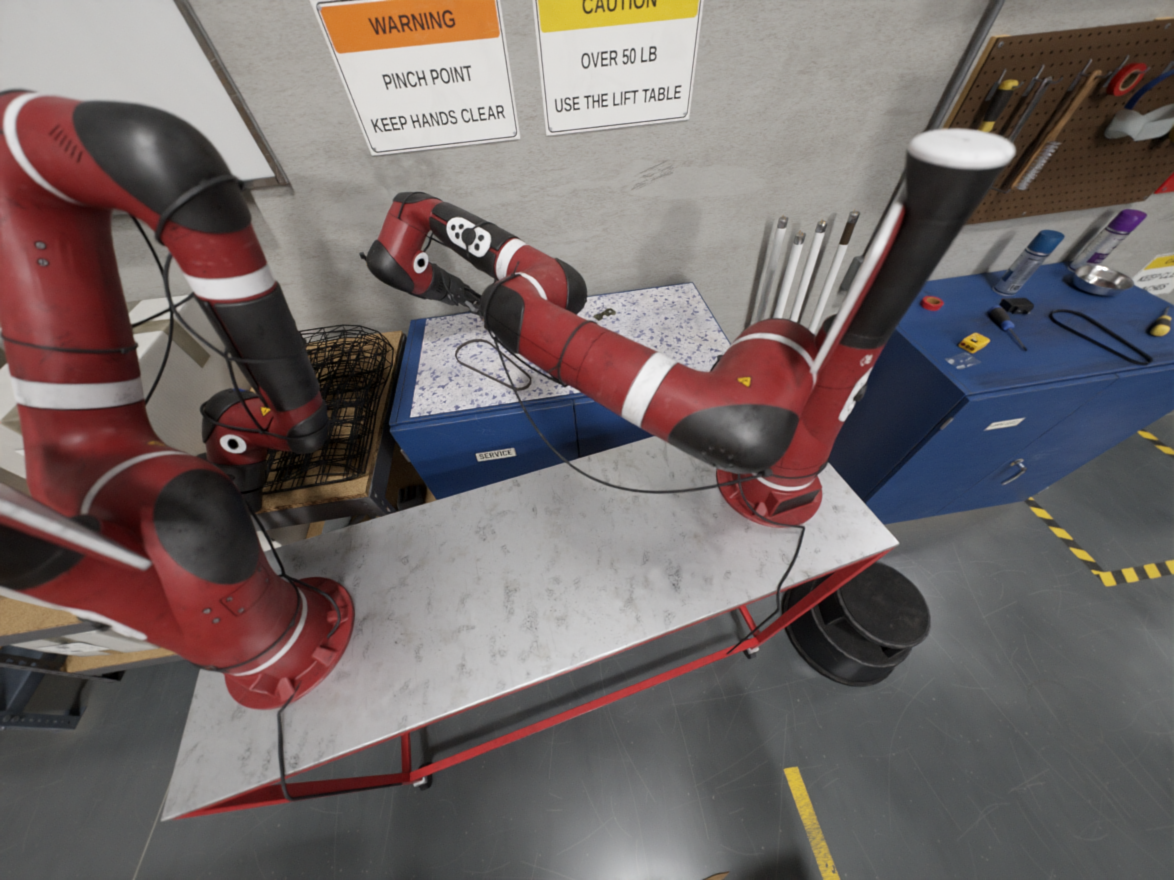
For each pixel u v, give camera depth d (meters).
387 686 0.650
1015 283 1.356
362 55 0.819
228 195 0.450
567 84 0.901
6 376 0.820
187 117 0.843
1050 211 1.309
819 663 1.478
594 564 0.758
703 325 1.149
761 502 0.787
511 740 1.264
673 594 0.715
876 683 1.444
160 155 0.398
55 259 0.453
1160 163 1.236
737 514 0.805
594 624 0.691
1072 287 1.400
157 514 0.456
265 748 0.608
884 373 1.387
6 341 0.459
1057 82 0.968
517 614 0.709
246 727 0.626
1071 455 1.509
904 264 0.432
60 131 0.391
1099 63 1.005
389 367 1.154
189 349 0.954
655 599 0.711
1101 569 1.671
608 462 0.903
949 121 1.070
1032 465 1.527
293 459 0.910
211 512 0.480
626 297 1.260
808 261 1.204
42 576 0.374
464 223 0.779
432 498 1.355
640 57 0.884
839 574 0.898
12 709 1.371
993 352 1.220
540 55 0.858
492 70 0.865
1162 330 1.201
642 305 1.228
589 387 0.565
